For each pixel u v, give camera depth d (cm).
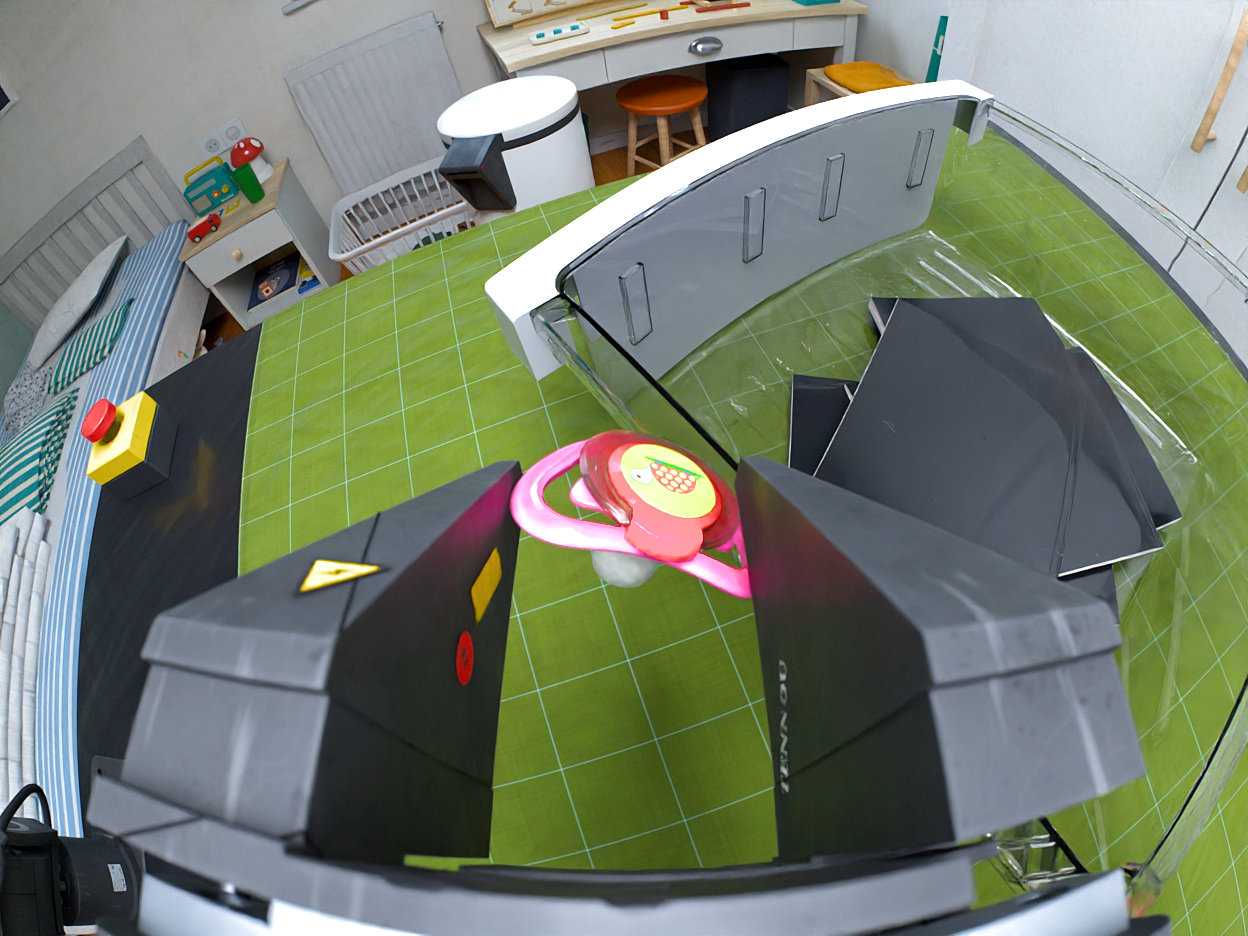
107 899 17.9
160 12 85.2
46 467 85.7
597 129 179.5
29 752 53.8
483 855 8.3
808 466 30.0
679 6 113.9
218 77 111.7
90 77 86.9
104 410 33.6
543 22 121.2
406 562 6.5
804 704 7.7
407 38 124.3
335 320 44.4
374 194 156.8
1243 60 18.0
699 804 23.3
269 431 39.1
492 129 90.2
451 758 7.3
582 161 105.9
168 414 40.7
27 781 50.4
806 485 9.9
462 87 149.7
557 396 36.2
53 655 63.7
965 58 53.4
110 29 79.6
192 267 128.8
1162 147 33.5
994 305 33.0
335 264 170.6
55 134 92.5
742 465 12.8
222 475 37.8
